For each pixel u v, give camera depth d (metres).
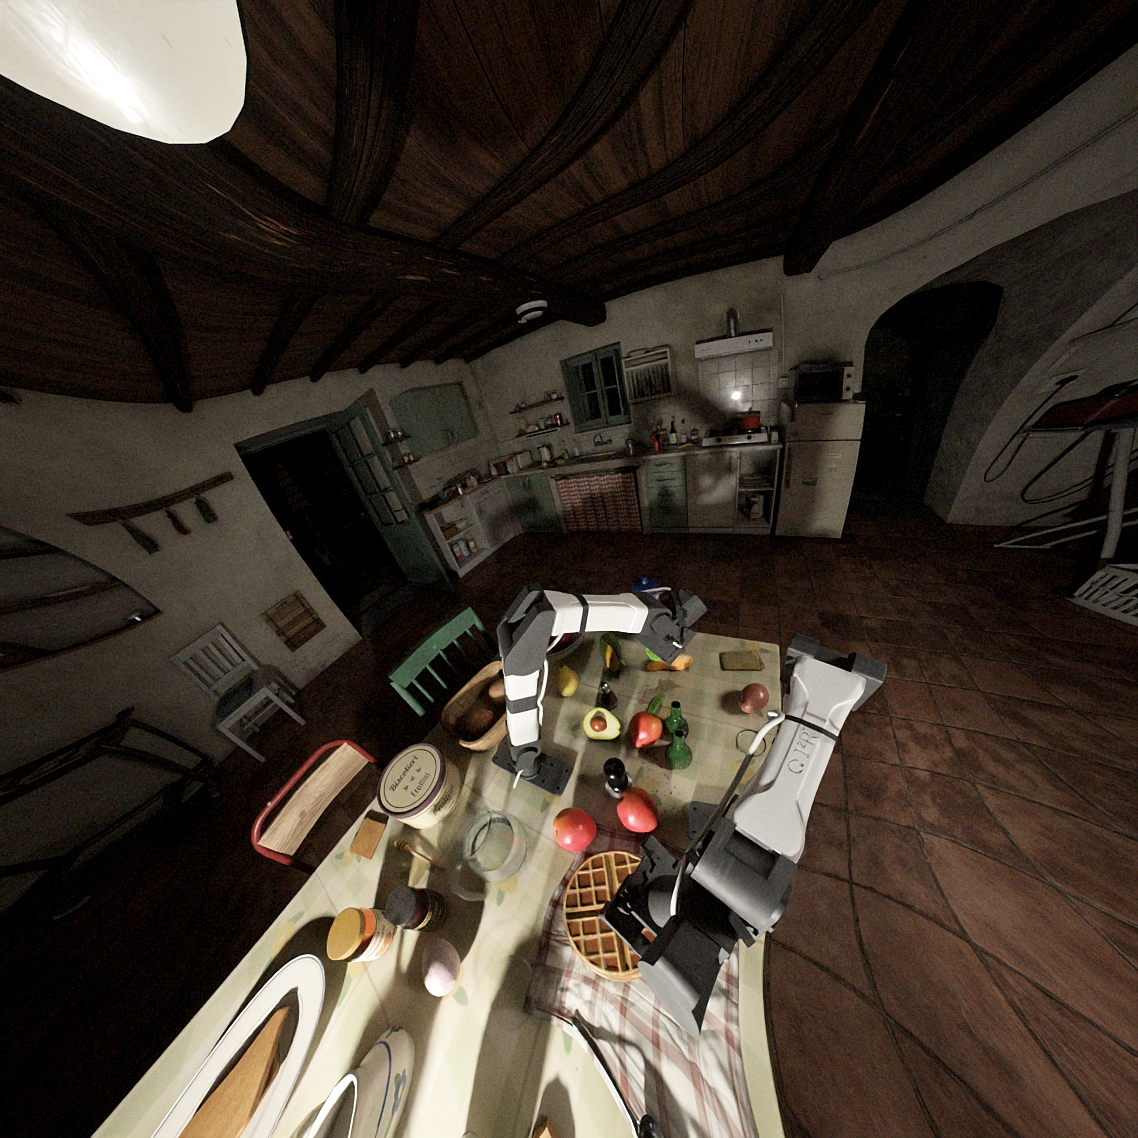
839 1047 0.519
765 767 0.233
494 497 3.651
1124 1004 0.538
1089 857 0.649
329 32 0.495
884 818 0.808
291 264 0.638
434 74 0.540
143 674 1.342
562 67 0.575
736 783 0.255
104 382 1.075
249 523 1.857
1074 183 1.193
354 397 2.407
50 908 1.066
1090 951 0.569
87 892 1.118
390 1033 0.279
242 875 1.046
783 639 1.624
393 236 0.902
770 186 0.986
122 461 1.219
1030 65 0.940
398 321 1.777
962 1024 0.523
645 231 1.314
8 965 1.045
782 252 1.589
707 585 2.223
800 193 1.102
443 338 2.316
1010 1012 0.530
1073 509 1.642
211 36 0.142
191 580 1.543
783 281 1.770
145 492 1.292
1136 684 0.915
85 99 0.153
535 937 0.373
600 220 1.085
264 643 2.016
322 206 0.690
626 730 0.661
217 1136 0.283
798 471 2.132
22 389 1.073
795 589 1.940
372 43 0.476
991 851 0.669
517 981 0.325
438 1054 0.282
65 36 0.147
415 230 0.914
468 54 0.532
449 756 0.698
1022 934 0.582
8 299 0.797
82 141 0.448
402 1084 0.260
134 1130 0.317
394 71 0.491
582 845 0.450
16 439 1.066
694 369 2.513
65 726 1.181
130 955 0.929
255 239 0.566
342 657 2.552
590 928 0.352
